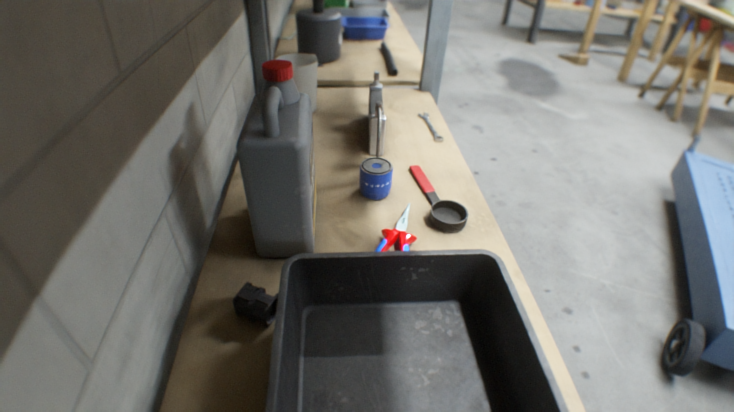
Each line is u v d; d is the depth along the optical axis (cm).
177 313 58.6
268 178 56.3
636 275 101.1
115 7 40.6
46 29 29.5
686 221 103.2
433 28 115.3
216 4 80.0
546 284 98.3
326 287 57.6
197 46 68.9
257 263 66.4
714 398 72.4
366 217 76.9
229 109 91.8
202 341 54.3
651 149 158.2
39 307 29.0
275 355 42.6
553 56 253.9
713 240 85.8
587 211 122.7
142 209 48.3
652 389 75.3
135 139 46.6
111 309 40.1
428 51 119.7
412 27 293.7
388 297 59.6
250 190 57.5
